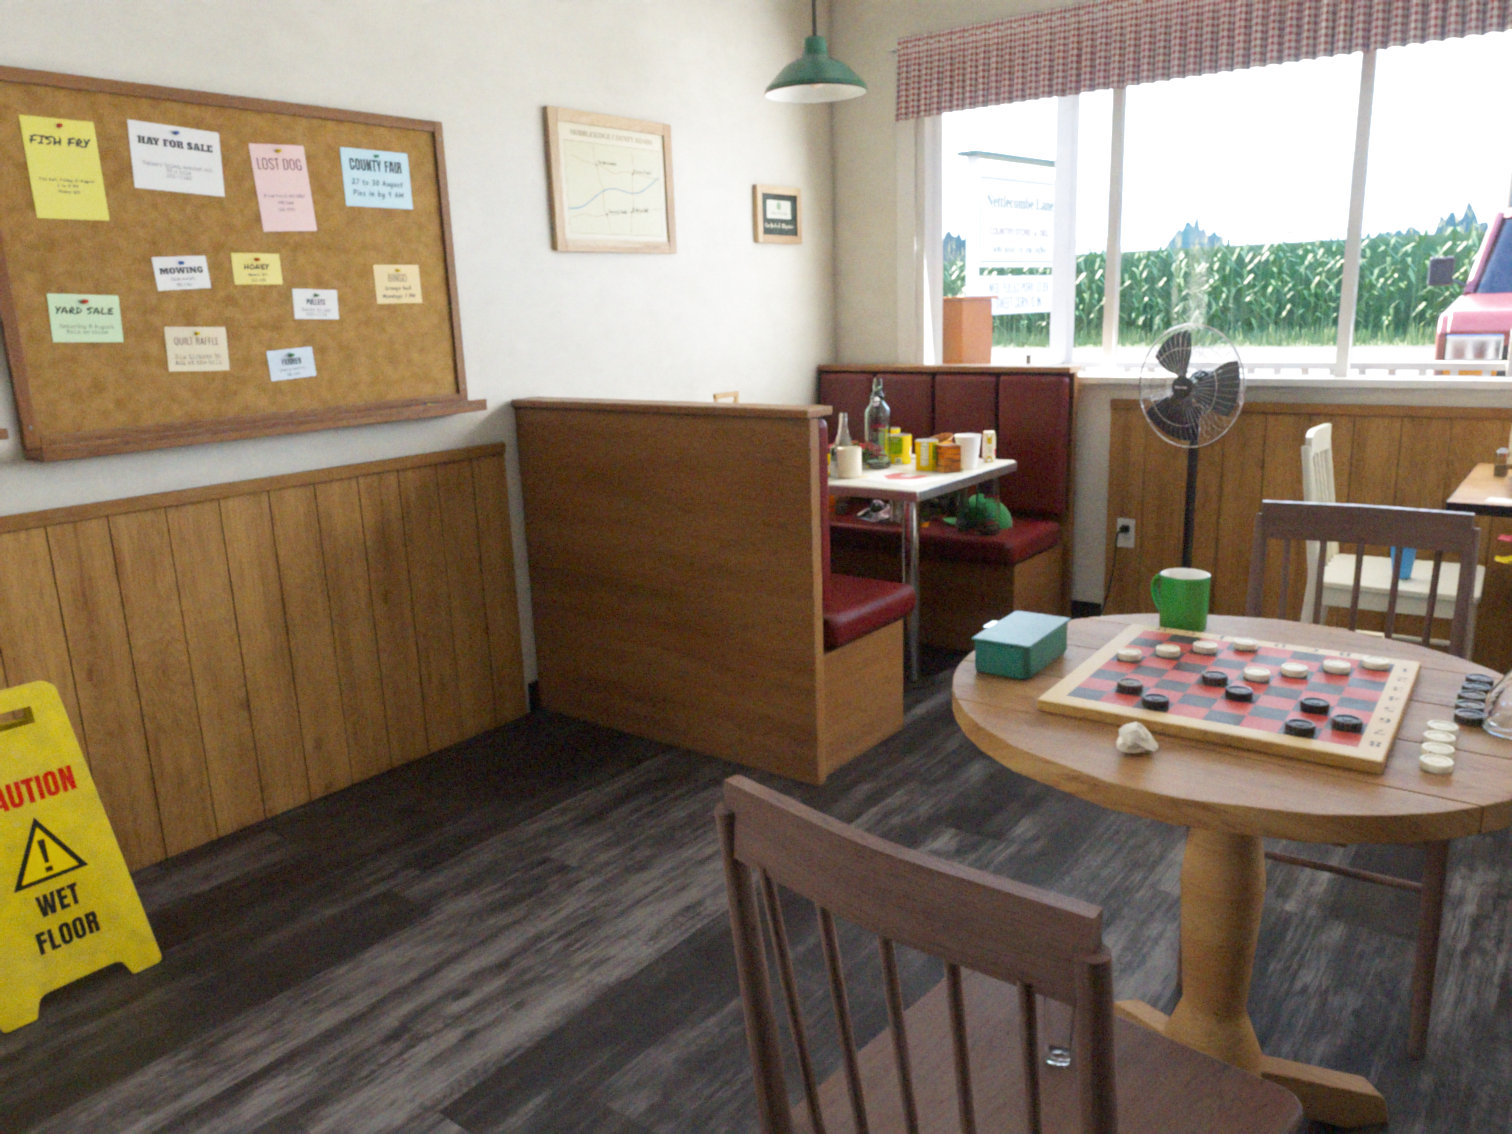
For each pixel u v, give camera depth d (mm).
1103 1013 791
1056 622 1739
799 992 2155
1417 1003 1896
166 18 2571
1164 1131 1152
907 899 879
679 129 3972
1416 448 3633
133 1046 2062
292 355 2878
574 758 3320
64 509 2500
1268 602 4016
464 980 2231
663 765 3247
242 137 2727
